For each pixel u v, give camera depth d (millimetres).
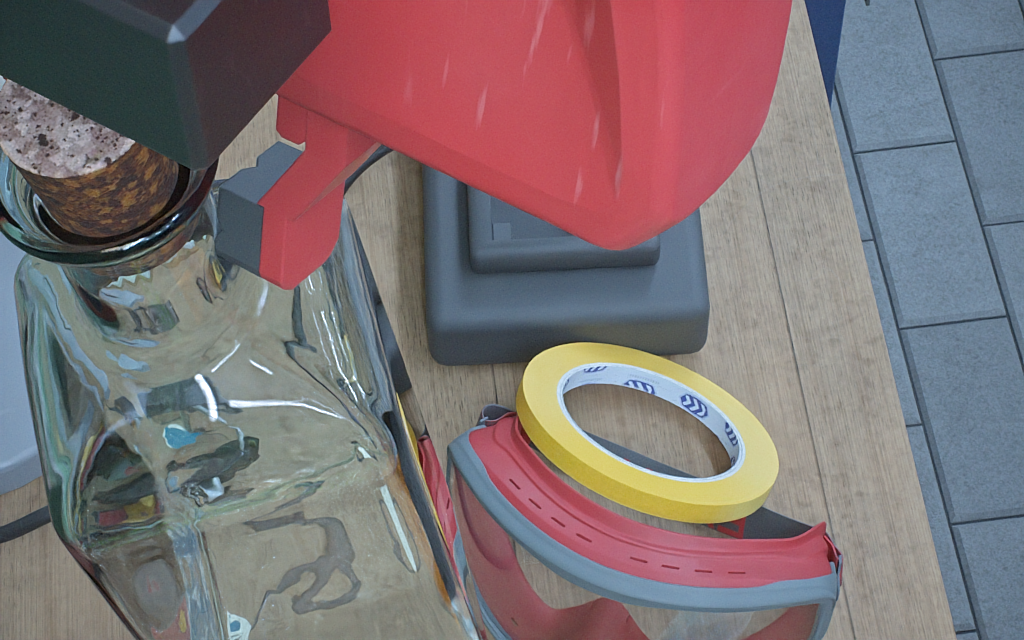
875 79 2225
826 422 978
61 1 276
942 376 2042
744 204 1041
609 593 860
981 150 2176
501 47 334
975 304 2082
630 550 867
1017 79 2221
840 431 975
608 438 977
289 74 297
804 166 1051
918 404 2033
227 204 396
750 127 352
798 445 972
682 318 967
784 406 983
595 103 329
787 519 921
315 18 296
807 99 1072
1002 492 1977
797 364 994
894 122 2196
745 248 1028
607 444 959
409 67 345
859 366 992
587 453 898
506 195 349
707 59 325
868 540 947
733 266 1023
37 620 938
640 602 858
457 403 988
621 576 859
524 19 330
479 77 339
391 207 1046
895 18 2266
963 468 1991
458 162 350
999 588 1928
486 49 336
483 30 334
